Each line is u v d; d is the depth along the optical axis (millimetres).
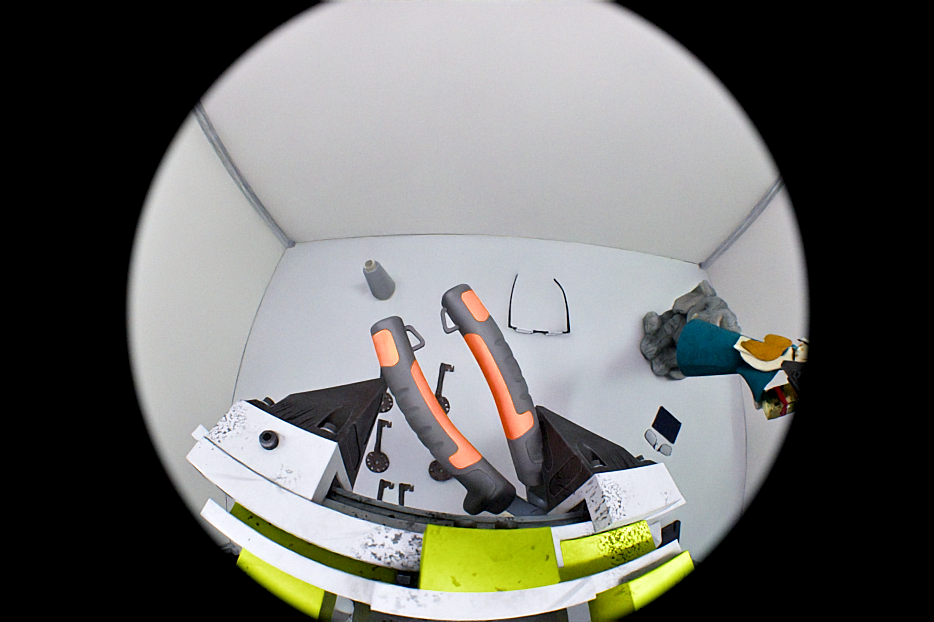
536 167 397
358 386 100
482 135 346
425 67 230
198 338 295
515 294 506
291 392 405
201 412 274
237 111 203
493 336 121
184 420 219
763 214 263
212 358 334
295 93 224
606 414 383
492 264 543
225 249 364
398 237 590
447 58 217
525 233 570
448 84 259
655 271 539
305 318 487
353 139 341
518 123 318
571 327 469
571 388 411
